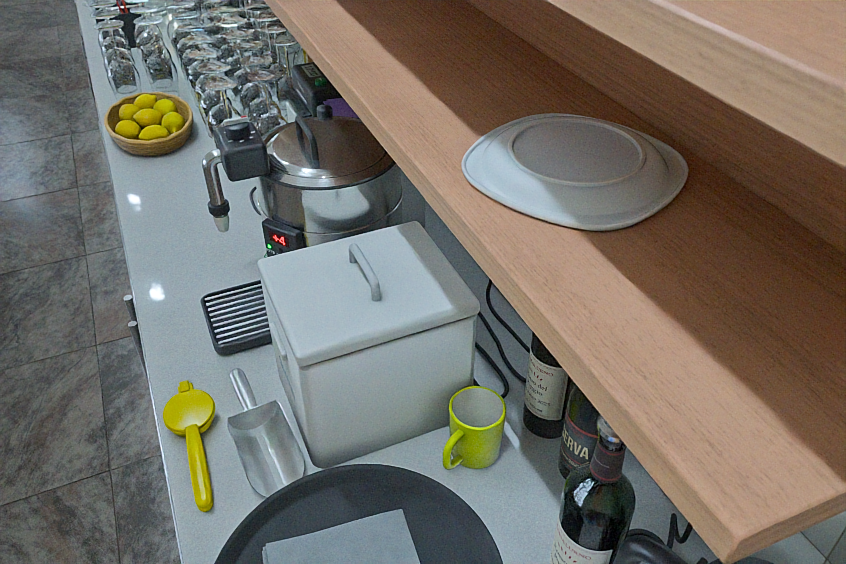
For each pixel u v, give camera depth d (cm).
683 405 47.7
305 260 101.0
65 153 377.1
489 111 82.1
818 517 43.5
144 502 212.8
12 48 489.6
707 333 53.1
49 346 264.5
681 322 54.1
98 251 309.9
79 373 253.7
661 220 64.7
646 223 64.3
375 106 83.3
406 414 100.9
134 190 159.1
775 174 65.5
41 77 452.6
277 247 110.6
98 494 215.1
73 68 463.7
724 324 53.9
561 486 98.6
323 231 107.6
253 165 103.7
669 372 50.1
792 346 52.0
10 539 204.2
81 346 264.3
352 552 89.7
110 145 175.3
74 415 238.9
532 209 65.1
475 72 90.7
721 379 49.5
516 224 64.3
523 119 78.8
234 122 103.1
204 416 104.3
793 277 58.2
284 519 94.4
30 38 504.0
